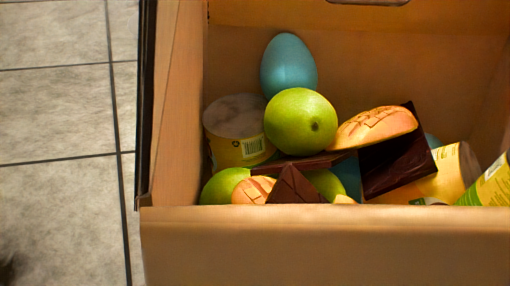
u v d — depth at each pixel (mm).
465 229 194
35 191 658
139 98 154
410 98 668
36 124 744
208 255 196
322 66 635
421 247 197
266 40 612
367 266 203
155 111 166
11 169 681
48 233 615
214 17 586
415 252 199
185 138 348
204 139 655
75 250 600
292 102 527
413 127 568
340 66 636
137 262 594
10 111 760
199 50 507
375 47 622
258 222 189
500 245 198
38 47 875
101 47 886
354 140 541
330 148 555
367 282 209
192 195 447
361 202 577
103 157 706
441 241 196
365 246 196
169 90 240
